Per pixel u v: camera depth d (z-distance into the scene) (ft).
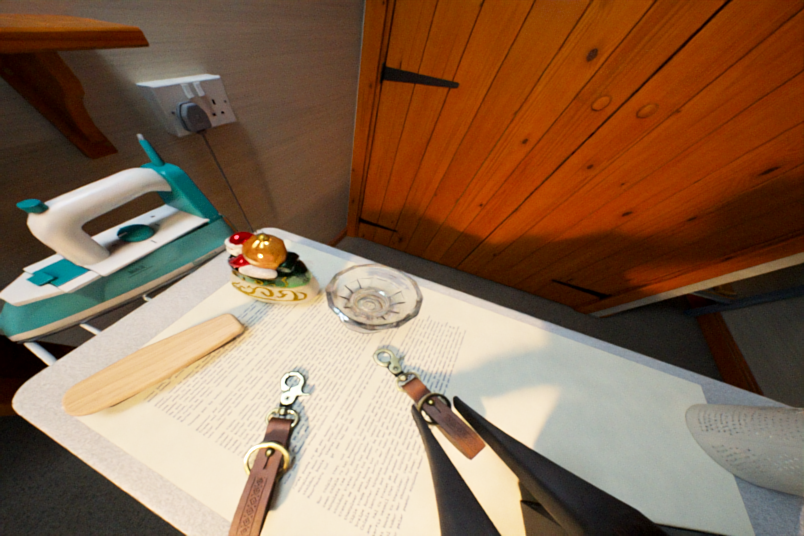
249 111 1.788
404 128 2.922
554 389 0.817
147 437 0.651
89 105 1.104
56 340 1.539
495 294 4.505
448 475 0.481
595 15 1.722
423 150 3.056
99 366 0.762
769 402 0.844
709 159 2.098
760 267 2.632
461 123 2.632
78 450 0.627
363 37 2.313
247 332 0.873
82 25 0.768
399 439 0.690
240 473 0.617
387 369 0.813
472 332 0.941
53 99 0.924
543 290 4.328
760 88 1.701
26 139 1.008
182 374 0.763
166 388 0.733
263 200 2.462
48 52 0.761
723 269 2.762
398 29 2.201
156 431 0.661
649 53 1.765
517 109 2.339
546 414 0.763
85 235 0.790
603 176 2.515
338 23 2.028
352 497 0.602
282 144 2.254
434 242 4.424
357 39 2.322
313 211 3.505
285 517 0.571
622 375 0.869
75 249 0.776
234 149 1.858
